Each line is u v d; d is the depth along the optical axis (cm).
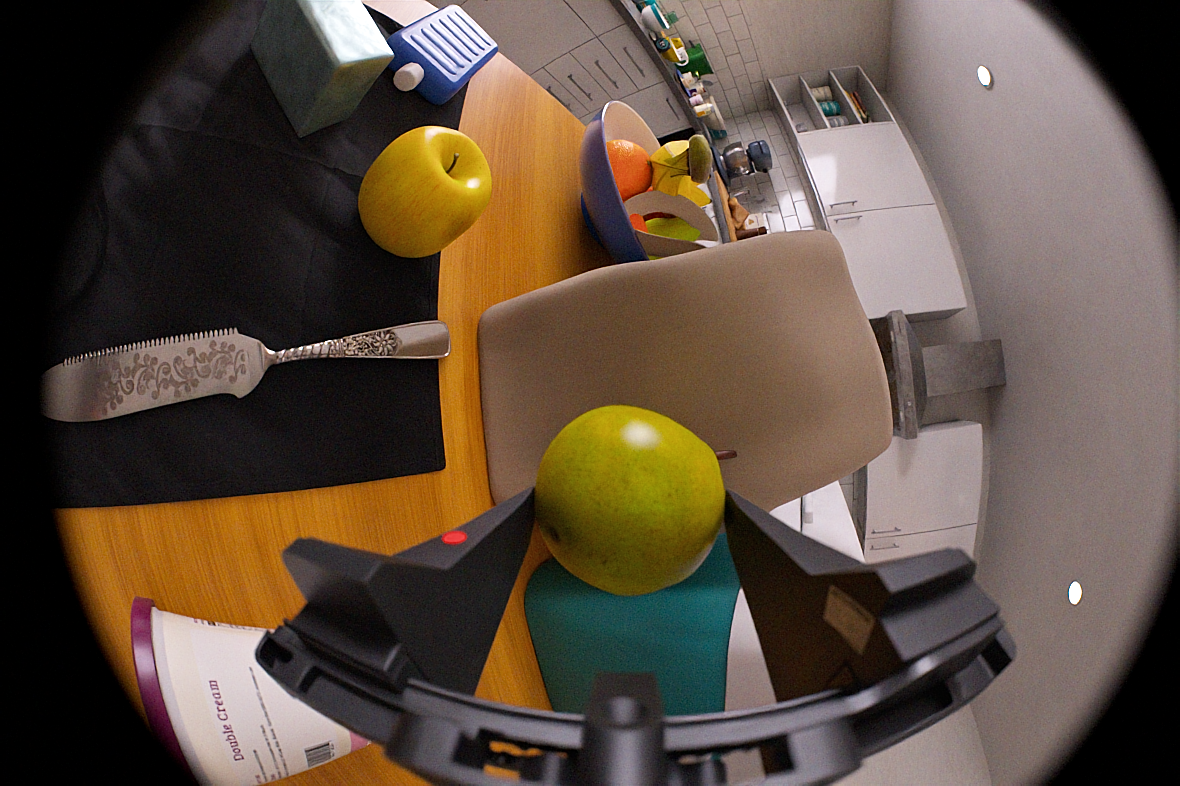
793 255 16.6
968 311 135.0
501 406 22.7
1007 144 56.7
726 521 11.5
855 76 135.3
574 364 21.2
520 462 22.4
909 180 124.5
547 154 32.9
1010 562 88.2
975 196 99.0
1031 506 79.7
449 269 21.7
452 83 17.5
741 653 14.8
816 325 16.7
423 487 18.5
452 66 17.1
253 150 8.1
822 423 16.7
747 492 17.5
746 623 15.6
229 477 8.4
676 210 34.8
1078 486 47.8
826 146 146.7
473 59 18.9
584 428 10.8
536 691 22.2
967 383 121.7
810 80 150.6
